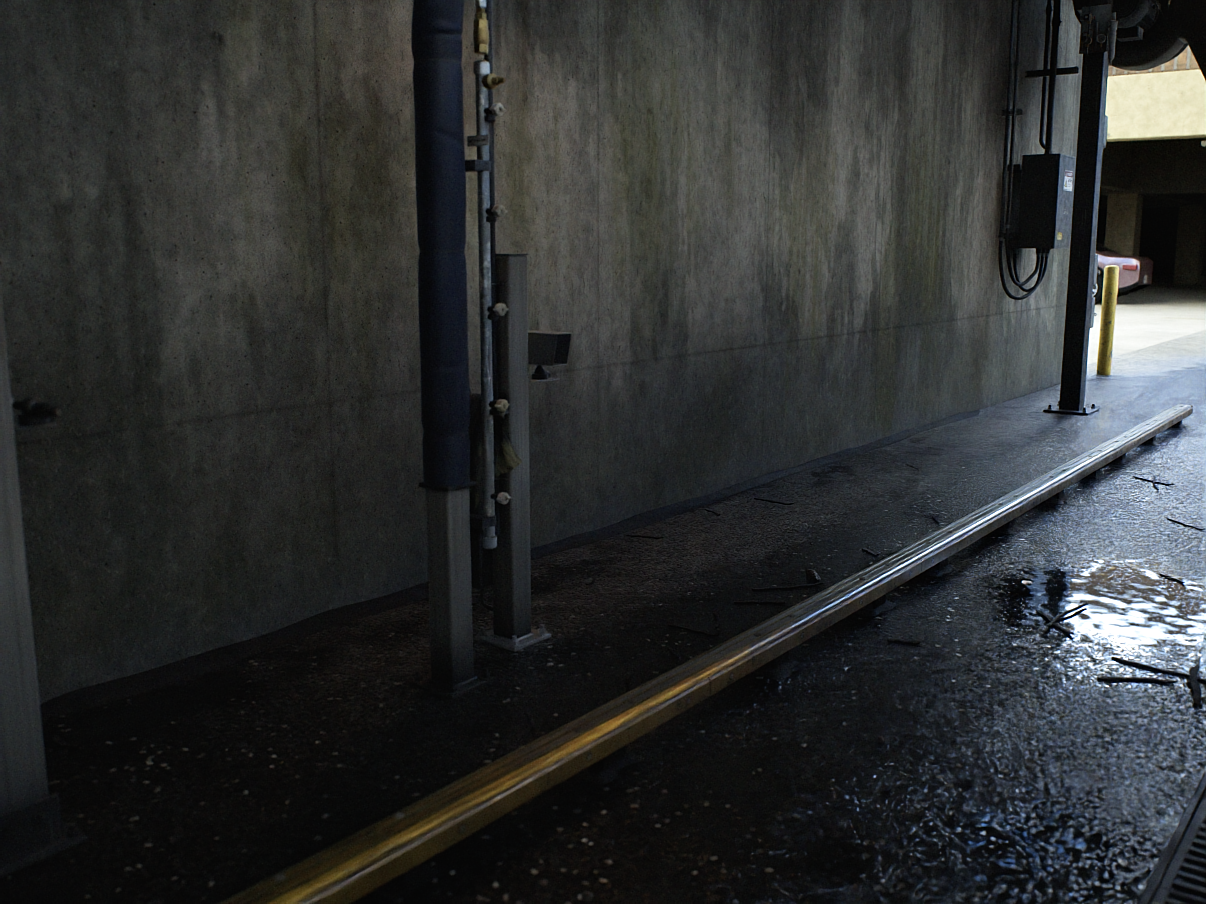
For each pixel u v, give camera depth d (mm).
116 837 2006
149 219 2638
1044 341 8404
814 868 1909
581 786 2205
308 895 1646
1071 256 7153
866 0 5470
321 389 3096
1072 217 7117
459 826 1880
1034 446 6032
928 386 6644
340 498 3191
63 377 2515
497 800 1952
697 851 1965
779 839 2004
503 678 2763
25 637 1891
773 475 5192
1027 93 7509
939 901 1810
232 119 2784
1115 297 9287
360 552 3272
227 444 2875
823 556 3864
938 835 2016
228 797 2156
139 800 2142
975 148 6846
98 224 2541
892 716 2535
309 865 1713
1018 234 7397
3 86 2343
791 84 4973
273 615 3048
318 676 2774
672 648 2972
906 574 3358
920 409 6582
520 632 3013
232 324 2849
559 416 3932
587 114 3876
